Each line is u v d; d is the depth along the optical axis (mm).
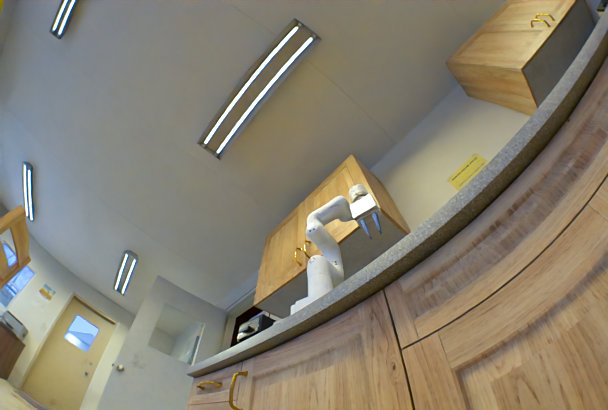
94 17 1209
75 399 1704
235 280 2761
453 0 1203
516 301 222
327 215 1025
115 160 1957
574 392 81
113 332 2975
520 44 703
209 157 1964
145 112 1734
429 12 1295
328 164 1992
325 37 1470
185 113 1760
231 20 1393
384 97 1688
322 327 513
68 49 1314
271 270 1548
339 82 1645
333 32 1448
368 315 435
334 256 970
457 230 381
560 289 172
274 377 516
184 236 2423
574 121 231
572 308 146
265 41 1489
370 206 857
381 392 295
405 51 1487
